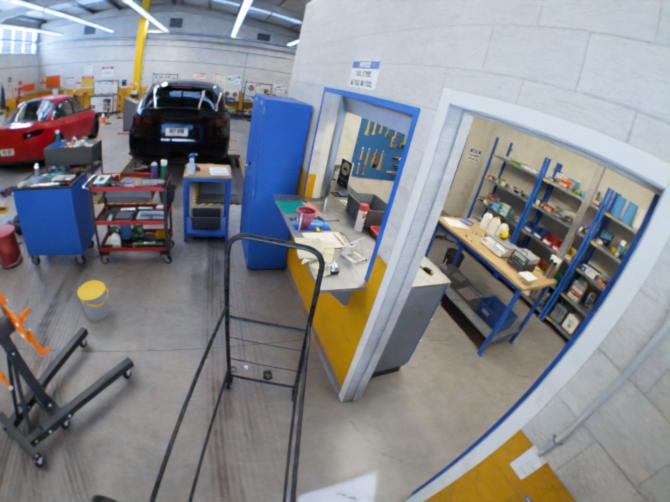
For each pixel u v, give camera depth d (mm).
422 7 1180
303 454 1661
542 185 3940
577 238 3445
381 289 1608
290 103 2464
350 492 1484
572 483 575
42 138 3962
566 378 675
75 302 2122
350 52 1901
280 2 7963
